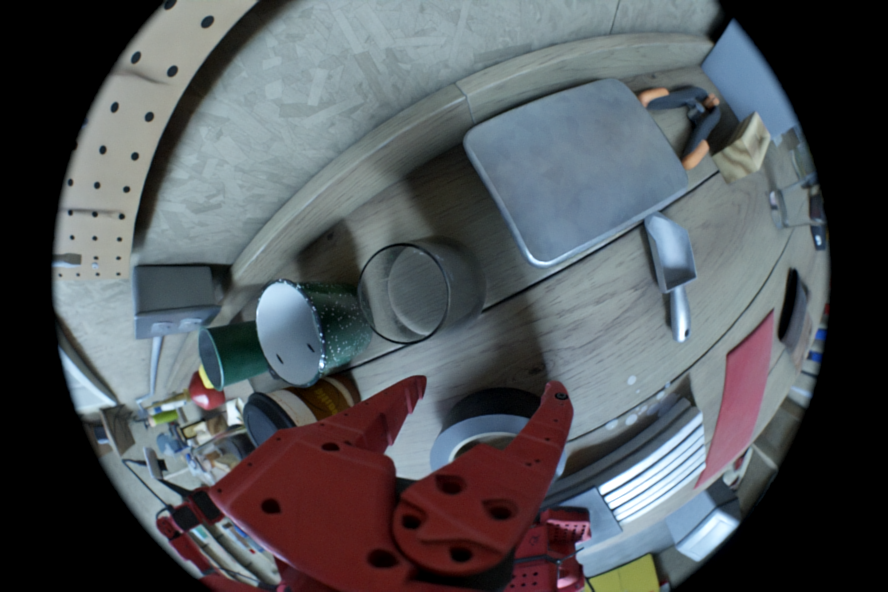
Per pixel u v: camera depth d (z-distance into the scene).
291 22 0.057
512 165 0.156
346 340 0.189
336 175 0.177
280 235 0.203
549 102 0.146
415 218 0.224
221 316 0.276
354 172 0.182
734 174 0.109
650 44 0.098
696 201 0.148
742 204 0.121
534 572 0.071
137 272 0.099
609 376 0.179
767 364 0.092
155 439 0.874
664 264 0.163
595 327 0.184
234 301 0.264
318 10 0.058
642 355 0.170
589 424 0.182
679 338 0.141
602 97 0.133
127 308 0.114
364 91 0.131
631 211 0.134
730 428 0.110
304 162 0.167
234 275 0.219
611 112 0.133
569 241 0.147
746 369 0.113
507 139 0.156
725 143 0.109
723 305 0.138
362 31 0.084
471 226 0.211
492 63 0.145
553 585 0.052
